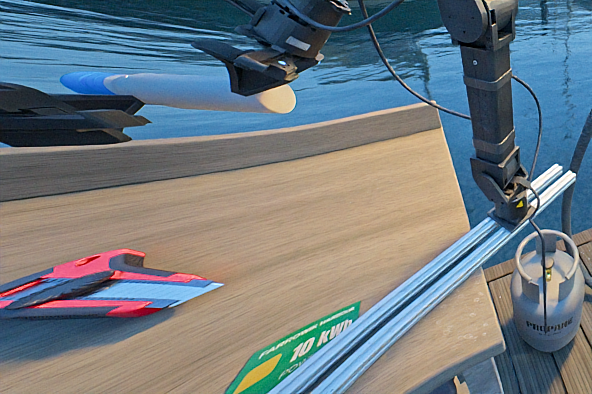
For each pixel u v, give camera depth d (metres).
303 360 0.421
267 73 0.445
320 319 0.451
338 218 0.597
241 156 0.704
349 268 0.511
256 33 0.457
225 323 0.472
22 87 0.402
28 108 0.402
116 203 0.658
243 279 0.513
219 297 0.499
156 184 0.690
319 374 0.403
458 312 0.457
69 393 0.458
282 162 0.734
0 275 0.576
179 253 0.564
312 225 0.583
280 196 0.646
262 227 0.586
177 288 0.502
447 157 0.756
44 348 0.496
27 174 0.661
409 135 0.831
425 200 0.640
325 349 0.408
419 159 0.749
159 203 0.651
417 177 0.697
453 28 0.349
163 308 0.502
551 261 0.962
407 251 0.540
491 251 0.528
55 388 0.464
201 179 0.695
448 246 0.551
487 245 0.532
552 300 0.945
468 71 0.398
